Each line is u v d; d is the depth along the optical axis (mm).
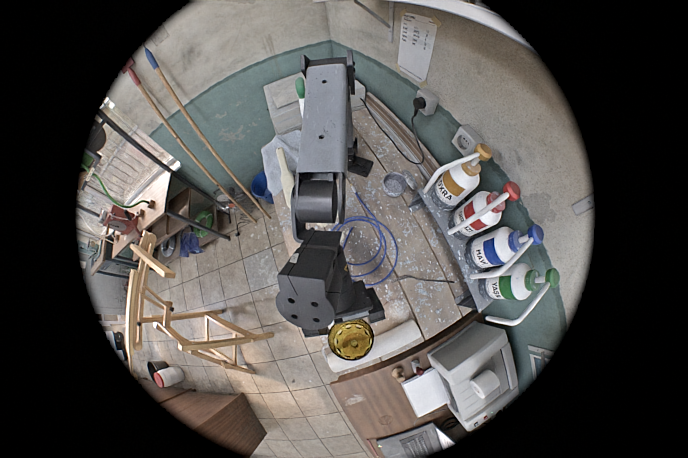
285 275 137
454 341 427
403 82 467
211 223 1433
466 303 375
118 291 1223
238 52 598
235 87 781
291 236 560
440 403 334
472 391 252
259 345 1157
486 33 133
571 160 108
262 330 1209
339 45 680
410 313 429
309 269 147
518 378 230
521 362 241
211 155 1126
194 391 895
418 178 583
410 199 557
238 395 892
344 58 198
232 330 1002
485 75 204
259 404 909
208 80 651
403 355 510
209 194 1472
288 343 1154
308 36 662
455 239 367
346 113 201
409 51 349
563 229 153
